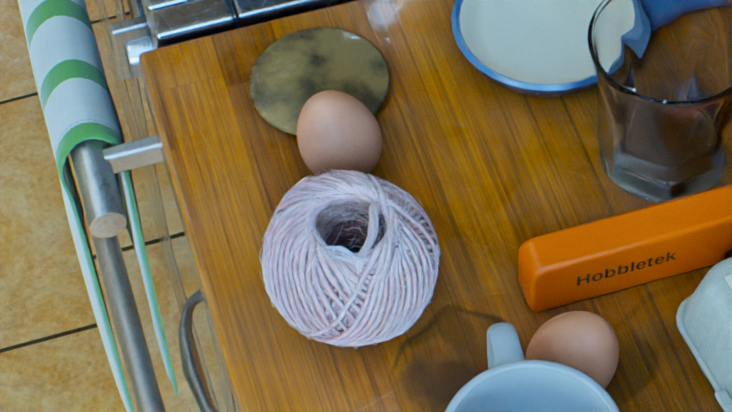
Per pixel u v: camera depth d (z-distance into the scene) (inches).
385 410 39.62
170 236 70.91
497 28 45.22
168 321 83.09
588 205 42.87
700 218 41.04
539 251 40.33
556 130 43.97
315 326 39.16
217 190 42.38
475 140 43.65
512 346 36.78
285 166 42.87
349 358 40.24
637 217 40.95
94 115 50.76
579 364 38.41
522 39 45.08
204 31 44.91
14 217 85.49
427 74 44.61
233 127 43.37
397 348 40.46
